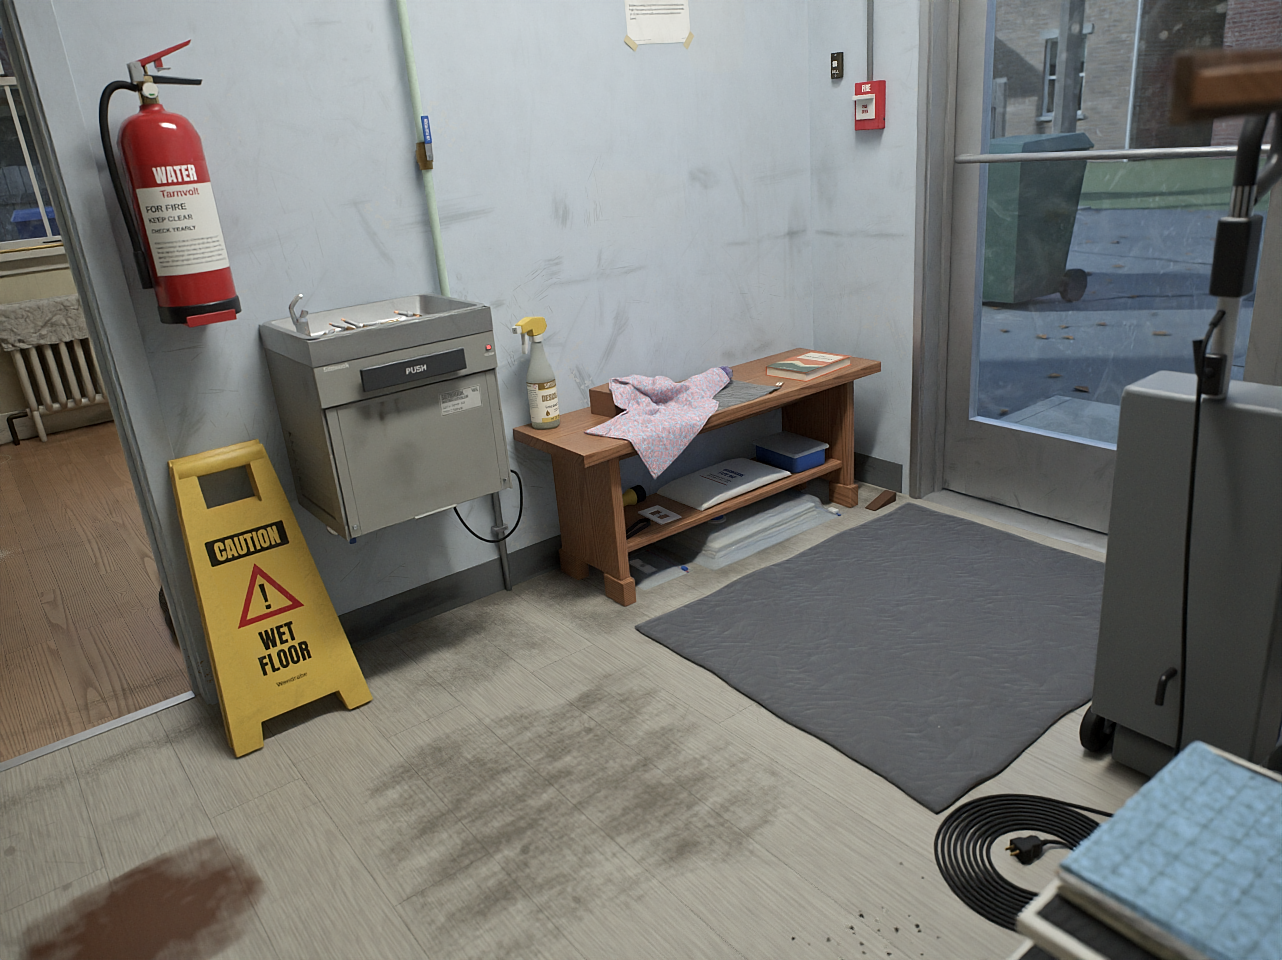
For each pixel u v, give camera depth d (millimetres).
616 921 1465
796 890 1494
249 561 1988
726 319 2869
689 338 2795
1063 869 819
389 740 1964
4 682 2322
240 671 1957
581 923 1467
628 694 2054
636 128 2509
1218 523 1393
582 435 2366
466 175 2244
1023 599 2294
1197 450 1387
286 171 1993
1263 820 842
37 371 4358
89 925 1544
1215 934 734
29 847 1737
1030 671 2003
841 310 2998
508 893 1537
